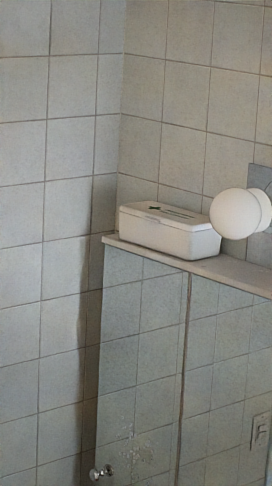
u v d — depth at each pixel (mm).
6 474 2932
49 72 2734
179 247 2630
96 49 2814
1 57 2633
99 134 2884
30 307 2861
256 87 2562
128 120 2896
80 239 2921
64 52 2750
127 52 2864
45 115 2755
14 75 2667
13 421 2908
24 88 2695
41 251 2844
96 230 2951
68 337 2970
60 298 2921
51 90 2750
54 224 2852
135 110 2871
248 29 2555
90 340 3025
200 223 2623
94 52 2812
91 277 2976
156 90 2805
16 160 2728
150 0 2776
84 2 2755
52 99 2758
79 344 3001
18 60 2665
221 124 2658
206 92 2680
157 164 2839
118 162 2948
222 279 2522
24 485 2984
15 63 2661
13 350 2855
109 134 2906
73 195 2872
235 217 2375
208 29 2647
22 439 2943
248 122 2595
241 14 2564
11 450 2926
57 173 2821
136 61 2844
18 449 2941
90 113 2848
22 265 2813
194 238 2605
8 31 2626
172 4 2723
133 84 2864
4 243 2760
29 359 2897
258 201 2415
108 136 2905
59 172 2825
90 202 2915
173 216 2676
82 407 3061
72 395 3026
